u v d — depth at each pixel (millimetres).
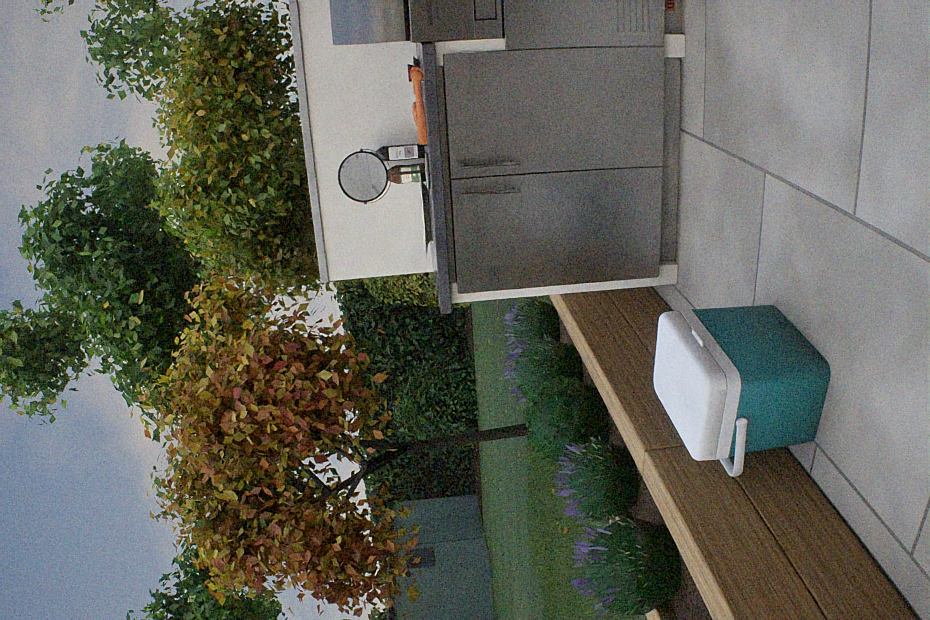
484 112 2381
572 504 2386
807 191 1709
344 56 2849
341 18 2348
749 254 2084
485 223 2541
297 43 2795
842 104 1494
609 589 1845
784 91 1748
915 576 1340
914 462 1349
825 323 1687
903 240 1339
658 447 1995
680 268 2680
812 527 1627
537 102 2383
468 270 2607
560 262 2628
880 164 1385
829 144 1575
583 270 2649
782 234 1866
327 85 2890
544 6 2251
